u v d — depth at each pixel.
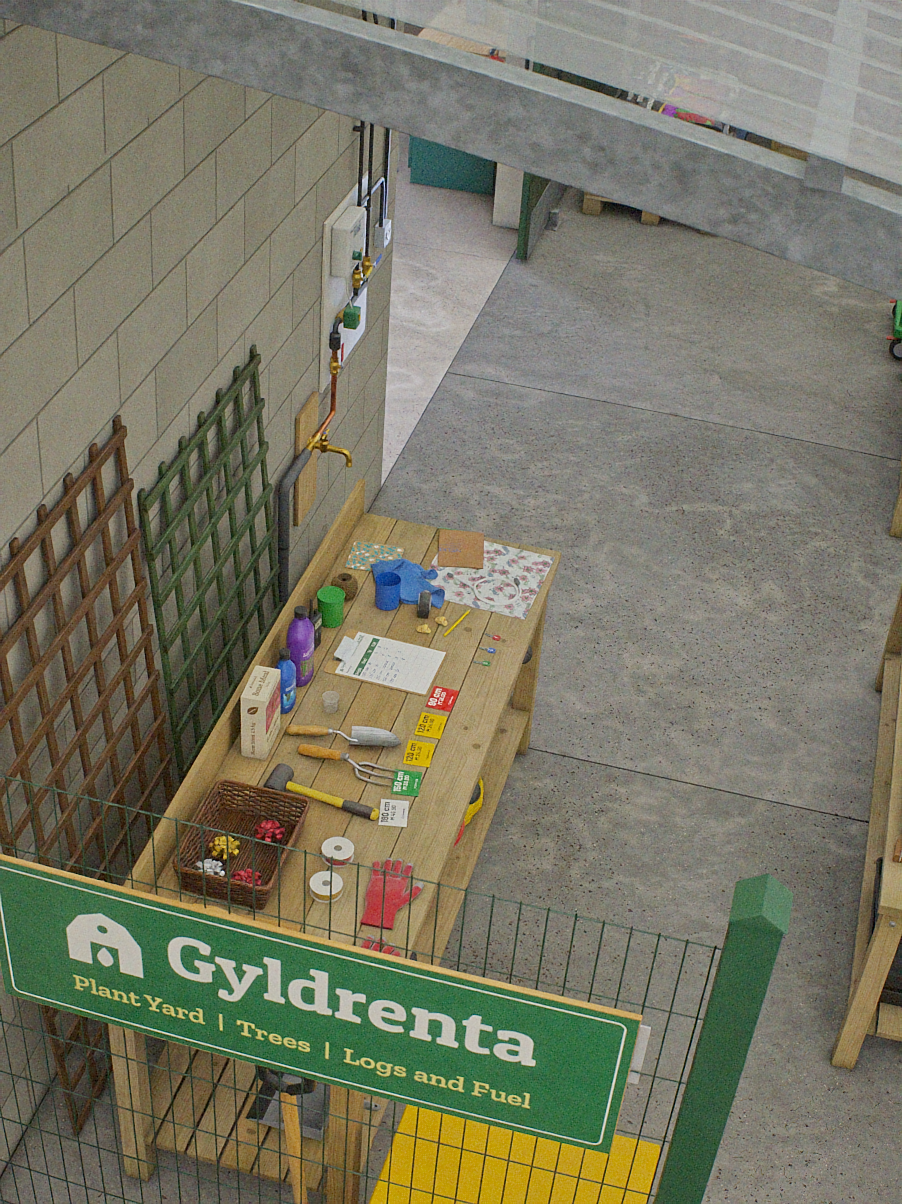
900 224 2.141
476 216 9.713
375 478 7.231
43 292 3.703
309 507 6.219
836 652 6.602
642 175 2.207
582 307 8.846
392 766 4.743
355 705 4.943
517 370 8.263
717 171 2.173
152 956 3.310
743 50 10.845
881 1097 4.893
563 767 6.003
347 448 6.656
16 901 3.333
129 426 4.385
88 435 4.134
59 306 3.802
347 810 4.578
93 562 4.345
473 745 4.828
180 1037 3.443
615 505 7.352
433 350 8.384
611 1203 3.935
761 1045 5.042
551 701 6.287
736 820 5.824
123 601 4.617
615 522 7.247
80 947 3.360
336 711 4.918
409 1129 4.093
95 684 4.540
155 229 4.254
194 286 4.621
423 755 4.782
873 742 6.182
